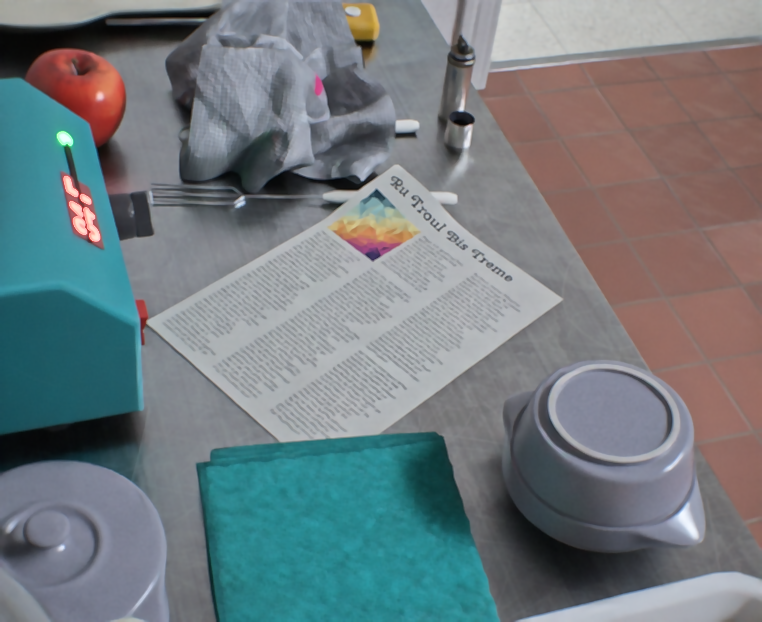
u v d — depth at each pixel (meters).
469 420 0.686
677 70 2.626
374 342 0.720
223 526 0.608
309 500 0.625
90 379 0.618
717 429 1.912
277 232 0.779
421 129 0.872
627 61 2.630
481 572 0.605
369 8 0.944
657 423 0.608
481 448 0.673
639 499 0.591
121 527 0.549
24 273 0.569
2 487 0.559
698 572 0.630
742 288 2.152
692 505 0.613
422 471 0.645
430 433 0.670
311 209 0.799
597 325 0.750
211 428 0.663
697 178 2.363
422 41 0.953
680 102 2.541
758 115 2.538
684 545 0.604
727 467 1.860
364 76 0.834
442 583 0.598
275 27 0.886
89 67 0.796
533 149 2.373
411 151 0.853
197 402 0.674
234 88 0.777
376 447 0.653
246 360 0.699
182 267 0.748
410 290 0.754
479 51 2.423
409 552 0.609
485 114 0.893
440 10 2.342
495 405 0.696
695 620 0.591
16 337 0.582
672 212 2.282
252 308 0.729
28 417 0.624
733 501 1.815
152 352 0.697
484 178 0.840
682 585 0.587
